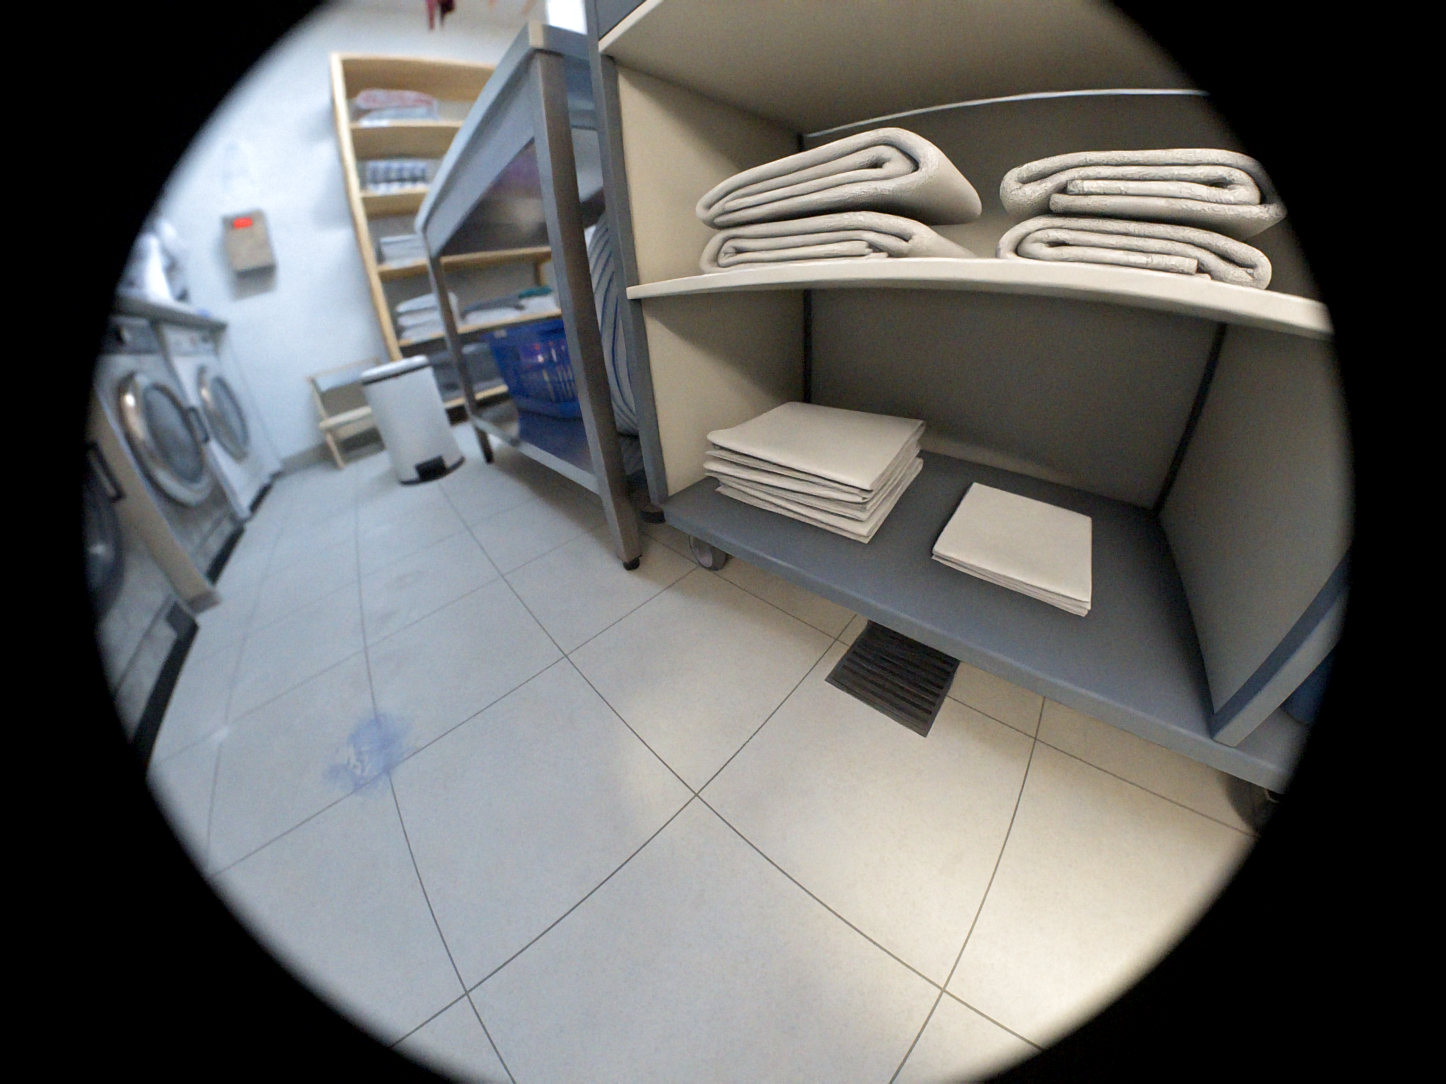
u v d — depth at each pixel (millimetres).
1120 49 222
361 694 489
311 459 1696
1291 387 196
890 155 290
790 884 293
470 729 452
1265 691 157
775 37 324
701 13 278
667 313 547
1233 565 252
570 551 823
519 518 972
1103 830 266
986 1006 173
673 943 253
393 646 584
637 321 504
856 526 500
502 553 832
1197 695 230
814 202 354
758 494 591
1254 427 254
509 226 1153
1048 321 513
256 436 1442
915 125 502
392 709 471
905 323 682
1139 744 329
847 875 294
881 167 313
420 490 1206
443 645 589
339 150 1270
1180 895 185
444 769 398
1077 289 193
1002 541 440
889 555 475
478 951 233
